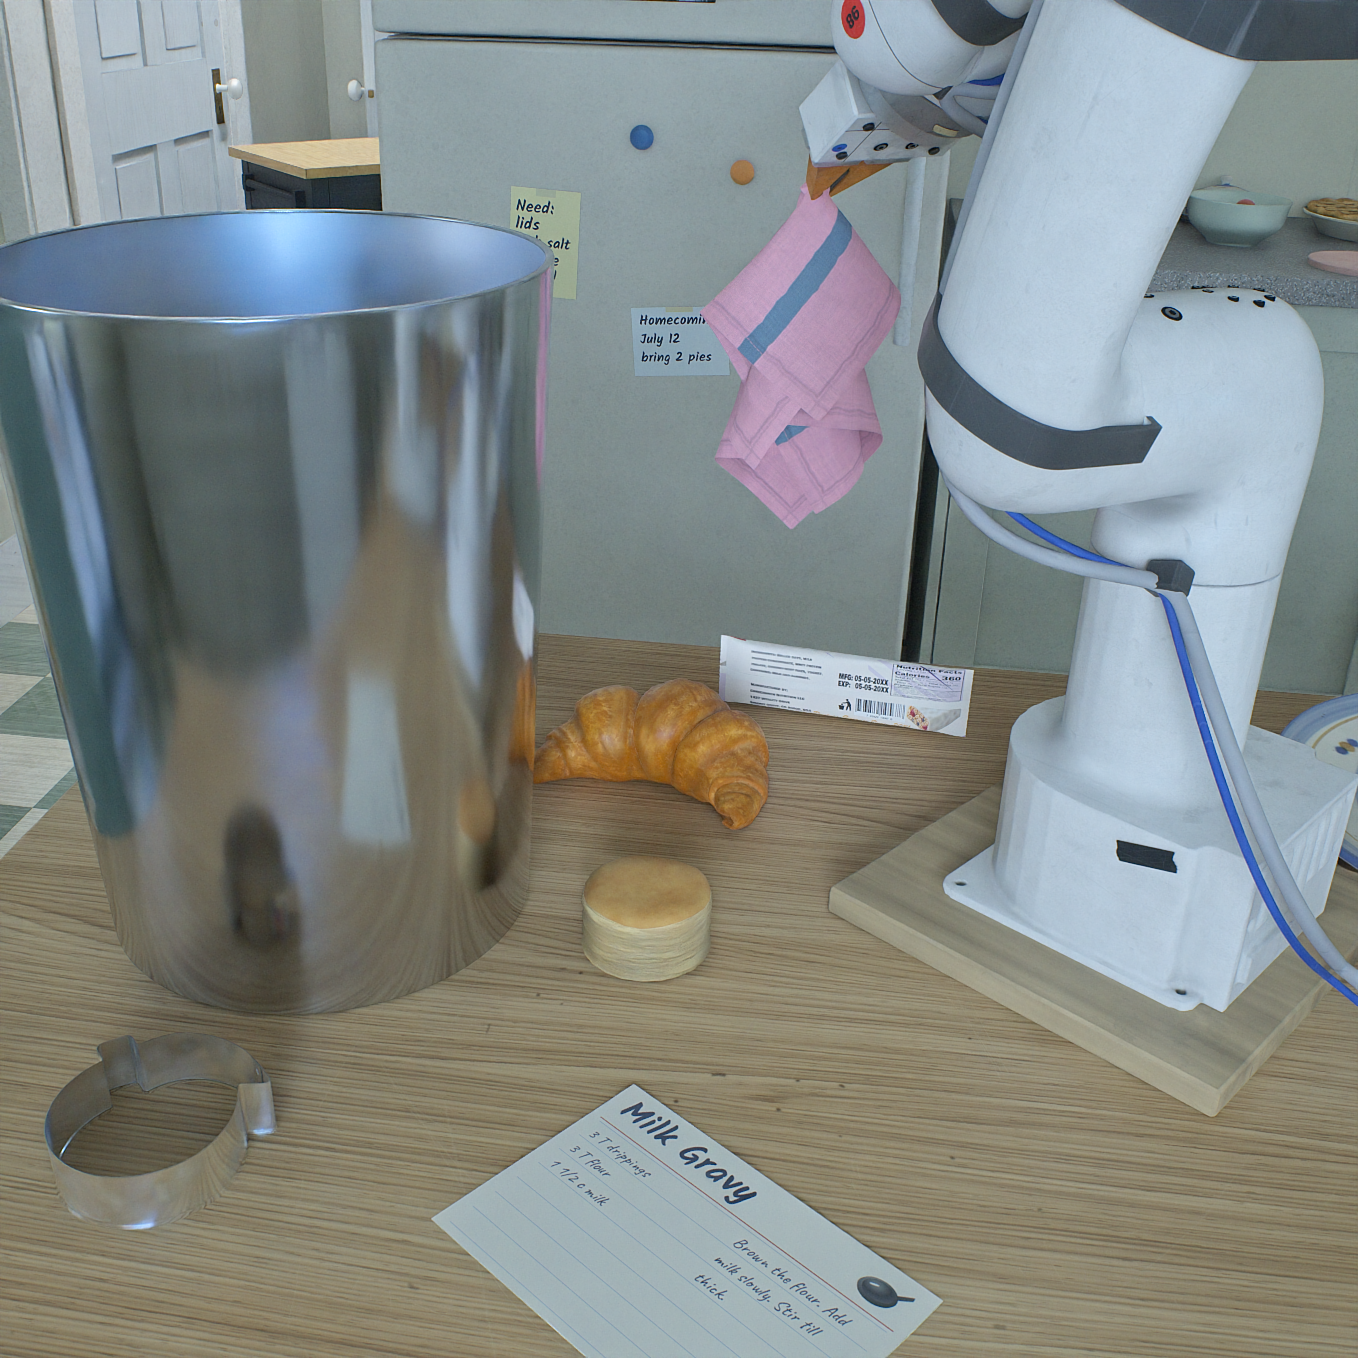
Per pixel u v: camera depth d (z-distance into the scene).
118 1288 0.496
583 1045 0.615
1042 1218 0.535
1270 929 0.627
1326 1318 0.496
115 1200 0.512
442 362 0.518
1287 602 2.404
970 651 2.509
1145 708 0.617
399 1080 0.593
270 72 4.235
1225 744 0.562
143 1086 0.579
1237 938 0.604
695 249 2.072
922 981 0.659
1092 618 0.627
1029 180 0.467
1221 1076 0.584
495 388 0.545
